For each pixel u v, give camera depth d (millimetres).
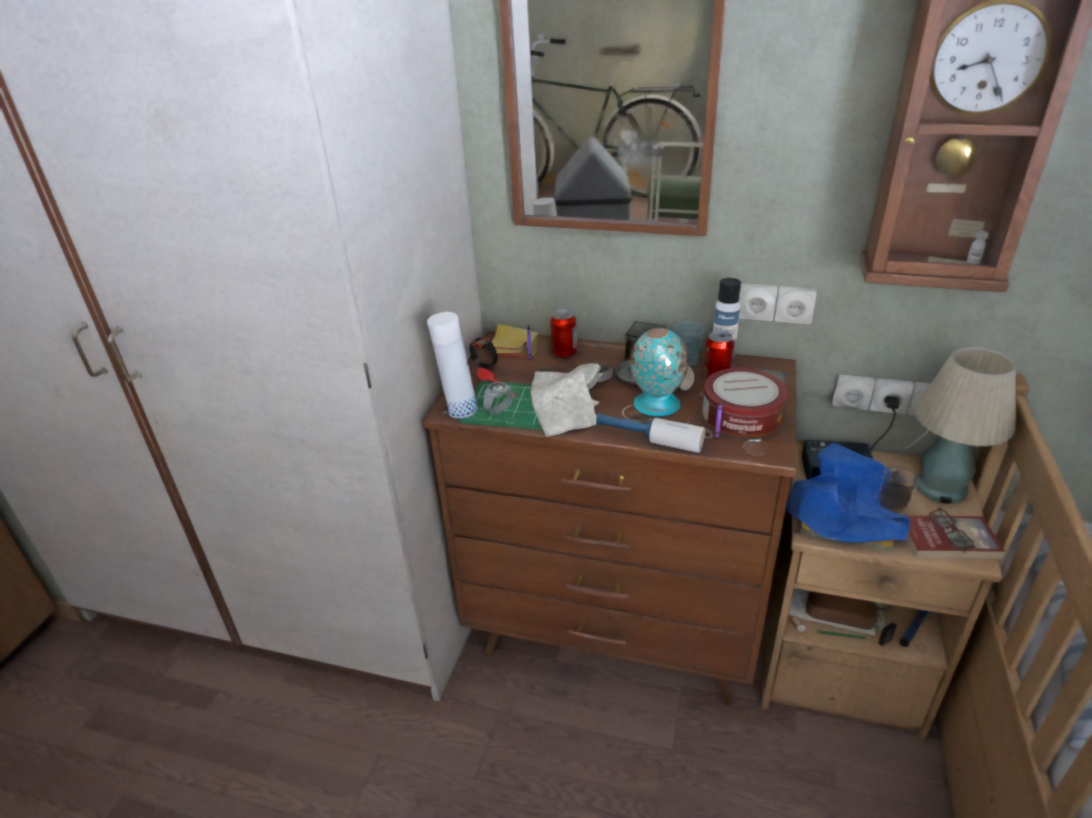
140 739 1945
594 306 1859
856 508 1650
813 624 1801
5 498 2027
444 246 1680
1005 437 1531
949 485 1650
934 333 1664
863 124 1471
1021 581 1488
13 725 1995
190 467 1697
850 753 1834
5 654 2096
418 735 1922
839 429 1865
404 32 1384
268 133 1170
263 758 1886
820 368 1787
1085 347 1592
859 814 1710
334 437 1514
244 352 1449
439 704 1996
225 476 1681
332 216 1226
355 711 1989
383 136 1354
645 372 1532
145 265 1394
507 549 1793
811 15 1393
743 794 1759
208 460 1665
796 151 1532
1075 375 1631
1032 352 1629
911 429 1811
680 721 1925
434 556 1844
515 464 1632
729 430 1515
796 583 1673
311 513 1671
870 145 1488
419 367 1625
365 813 1758
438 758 1867
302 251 1279
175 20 1108
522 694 2012
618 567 1724
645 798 1761
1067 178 1427
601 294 1836
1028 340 1617
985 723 1552
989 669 1566
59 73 1213
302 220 1243
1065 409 1680
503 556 1811
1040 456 1440
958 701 1729
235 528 1781
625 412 1613
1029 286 1555
